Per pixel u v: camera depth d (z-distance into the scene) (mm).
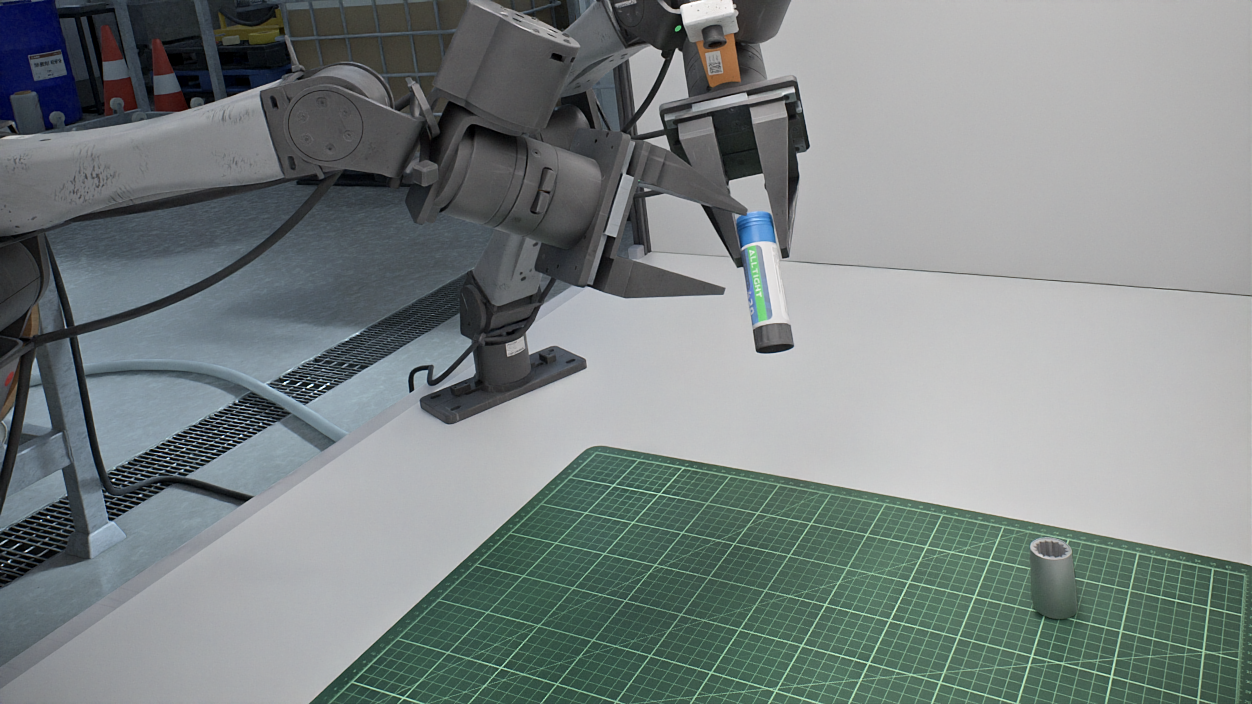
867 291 1534
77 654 971
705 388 1301
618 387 1329
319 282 4571
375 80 719
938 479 1067
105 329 4330
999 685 806
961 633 859
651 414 1253
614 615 920
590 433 1227
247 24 8052
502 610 944
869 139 1575
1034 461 1082
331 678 896
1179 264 1427
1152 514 986
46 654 983
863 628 874
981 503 1023
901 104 1541
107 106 7852
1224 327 1322
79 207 688
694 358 1384
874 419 1189
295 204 5855
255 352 3915
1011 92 1469
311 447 3172
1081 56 1419
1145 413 1150
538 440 1225
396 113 677
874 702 801
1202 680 798
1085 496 1020
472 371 1422
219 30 8107
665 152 749
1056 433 1127
